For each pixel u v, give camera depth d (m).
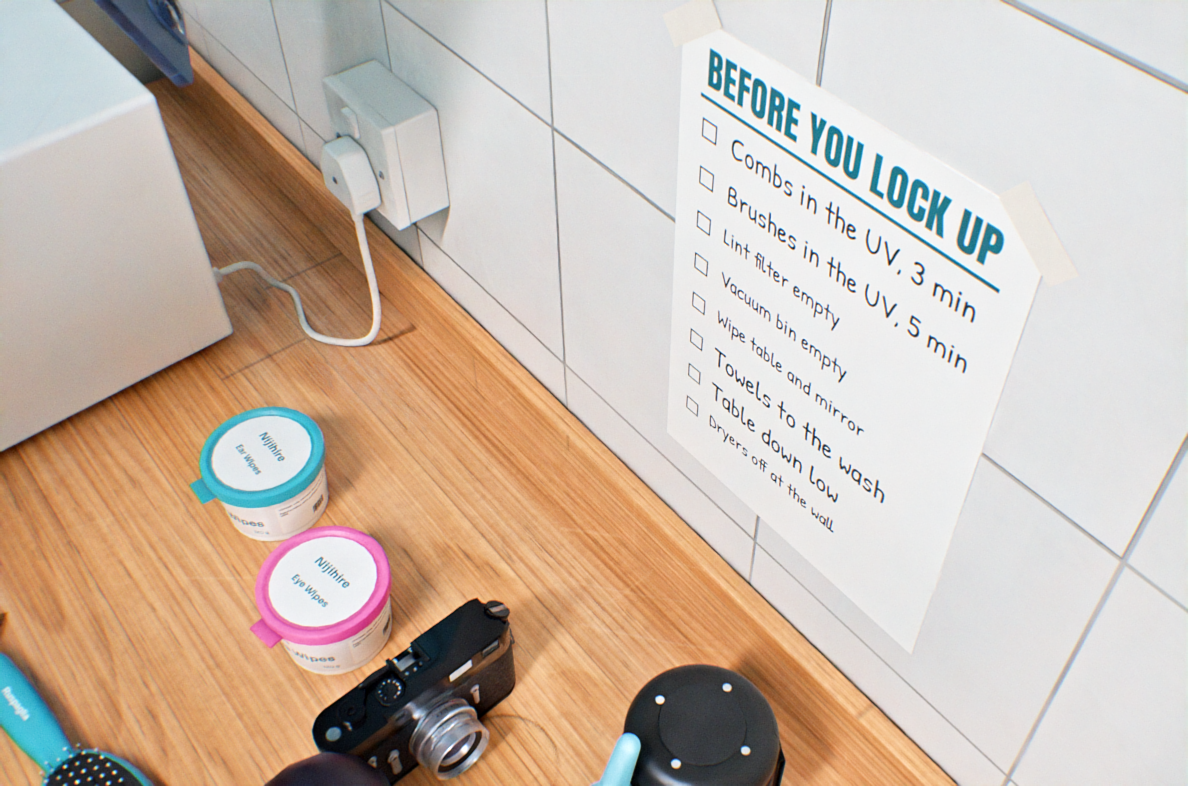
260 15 1.022
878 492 0.610
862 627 0.692
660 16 0.572
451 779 0.750
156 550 0.870
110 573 0.857
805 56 0.504
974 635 0.605
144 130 0.843
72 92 0.835
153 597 0.843
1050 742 0.596
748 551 0.762
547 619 0.828
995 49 0.424
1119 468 0.471
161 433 0.947
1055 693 0.574
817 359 0.598
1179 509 0.456
